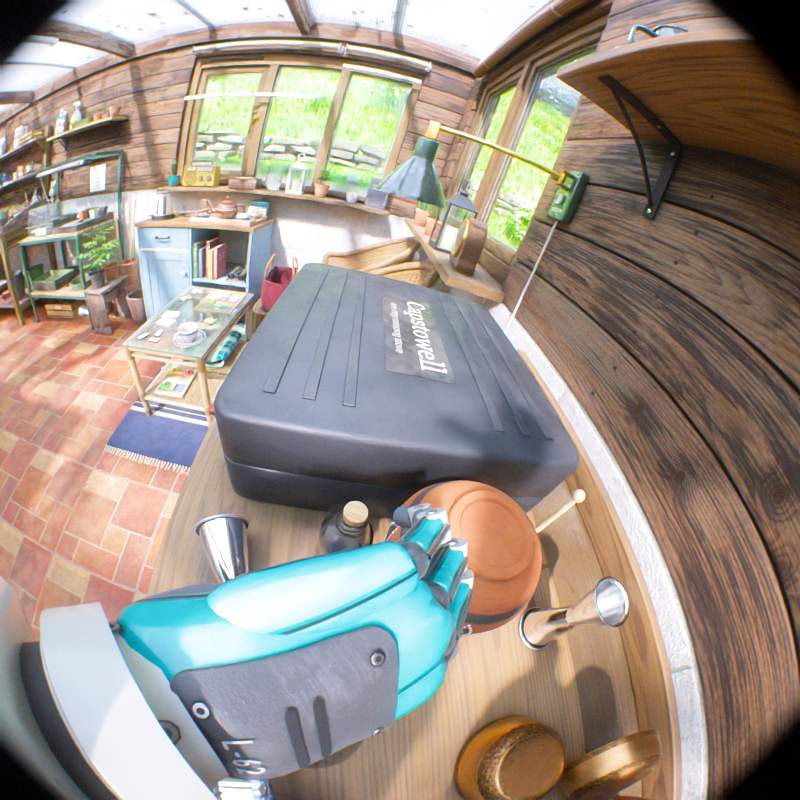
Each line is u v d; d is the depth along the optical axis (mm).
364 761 113
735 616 105
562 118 6405
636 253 312
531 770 89
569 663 194
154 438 1149
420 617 51
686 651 138
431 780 103
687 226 216
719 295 189
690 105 94
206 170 1268
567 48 361
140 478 993
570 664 193
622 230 334
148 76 709
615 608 164
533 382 337
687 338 240
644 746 63
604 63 124
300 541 244
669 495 240
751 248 132
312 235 1796
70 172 975
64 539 648
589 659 197
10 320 1213
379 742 128
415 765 114
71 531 687
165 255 1387
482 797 77
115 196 1288
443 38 807
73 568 599
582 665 192
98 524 772
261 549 227
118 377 1320
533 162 412
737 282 162
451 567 75
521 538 165
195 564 196
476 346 362
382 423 215
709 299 204
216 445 289
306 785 86
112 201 1306
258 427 188
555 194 501
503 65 712
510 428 254
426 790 95
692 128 127
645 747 62
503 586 142
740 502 149
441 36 790
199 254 1451
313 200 1509
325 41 850
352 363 258
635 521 277
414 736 135
